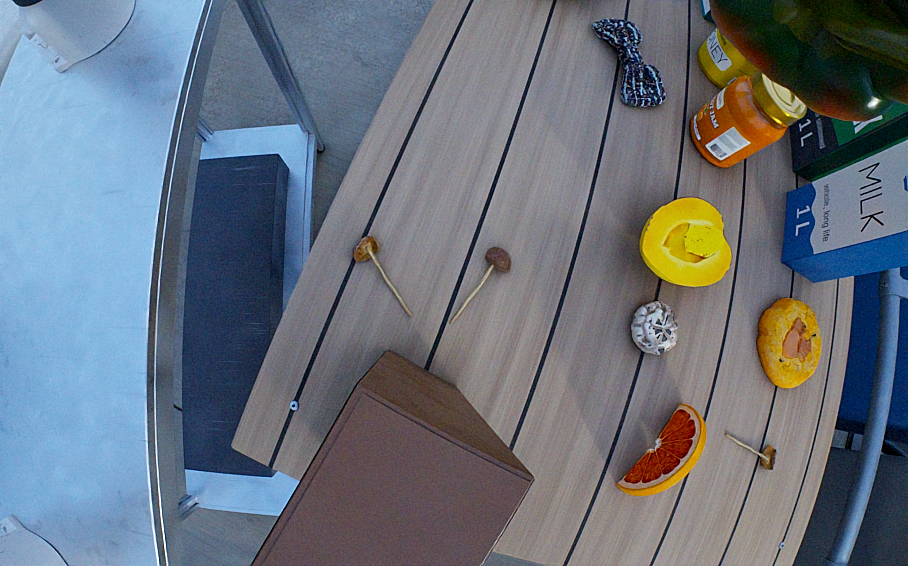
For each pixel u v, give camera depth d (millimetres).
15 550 241
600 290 308
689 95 355
